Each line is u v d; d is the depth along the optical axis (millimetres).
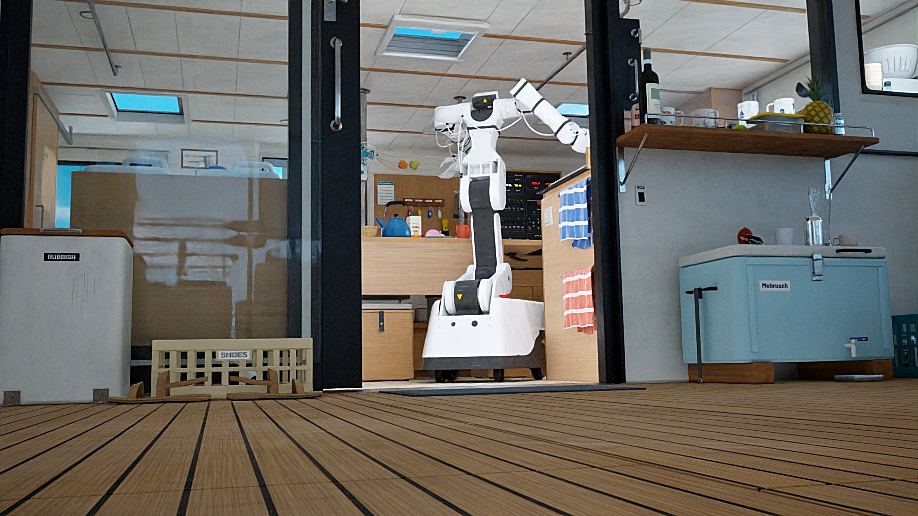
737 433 1046
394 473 730
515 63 5642
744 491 595
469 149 5063
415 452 898
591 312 3427
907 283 3640
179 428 1321
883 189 3665
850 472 680
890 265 3628
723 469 714
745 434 1030
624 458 807
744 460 773
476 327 3853
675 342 3318
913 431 1026
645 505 546
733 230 3446
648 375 3271
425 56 5415
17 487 689
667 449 878
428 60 5456
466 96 6322
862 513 507
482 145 4310
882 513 503
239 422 1435
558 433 1096
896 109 3734
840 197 3601
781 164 3543
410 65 5640
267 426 1327
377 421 1392
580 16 4891
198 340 2424
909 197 3696
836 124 3423
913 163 3723
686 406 1634
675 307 3336
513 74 5857
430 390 2715
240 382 2442
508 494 602
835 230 3575
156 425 1401
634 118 3245
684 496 579
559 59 5583
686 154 3429
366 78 5882
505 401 1997
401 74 5813
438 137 7458
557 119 3956
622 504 552
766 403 1696
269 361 2753
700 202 3421
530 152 8060
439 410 1676
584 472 712
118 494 639
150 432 1251
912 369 3274
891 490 587
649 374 3273
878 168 3671
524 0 4658
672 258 3358
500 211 7757
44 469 810
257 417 1565
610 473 703
